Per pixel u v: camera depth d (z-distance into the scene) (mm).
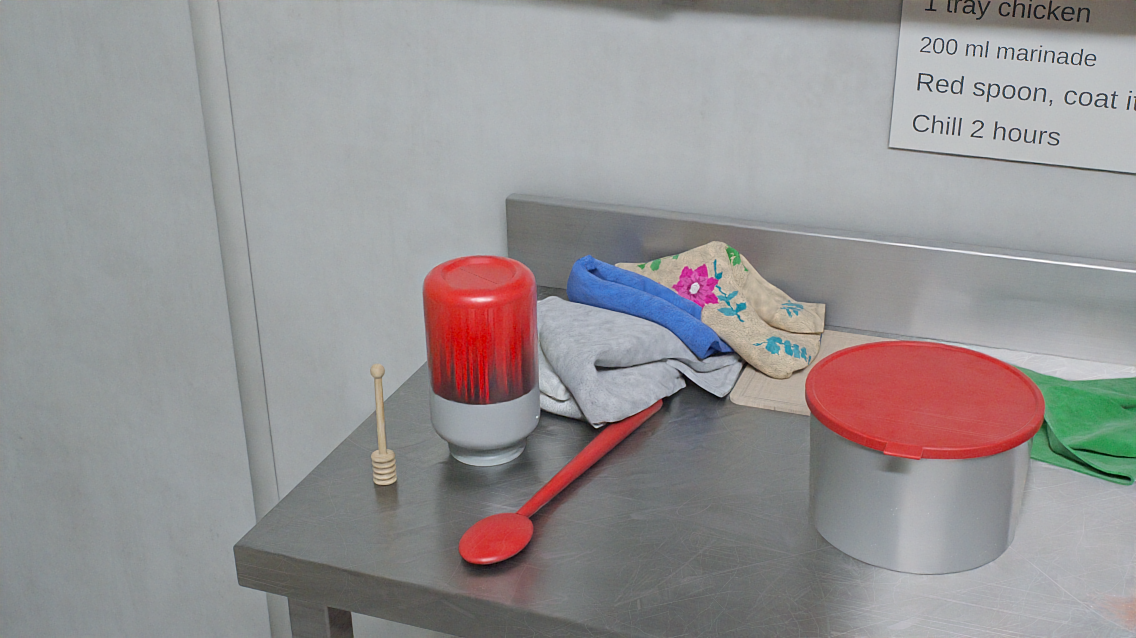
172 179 1746
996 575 1067
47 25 1720
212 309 1807
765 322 1401
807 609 1034
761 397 1325
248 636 2029
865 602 1040
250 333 1796
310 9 1578
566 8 1467
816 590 1055
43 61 1745
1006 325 1405
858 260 1434
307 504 1178
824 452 1238
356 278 1704
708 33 1423
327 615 1148
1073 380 1352
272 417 1844
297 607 1155
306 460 1852
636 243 1518
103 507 2031
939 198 1405
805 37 1389
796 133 1431
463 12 1512
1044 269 1368
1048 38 1302
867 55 1374
